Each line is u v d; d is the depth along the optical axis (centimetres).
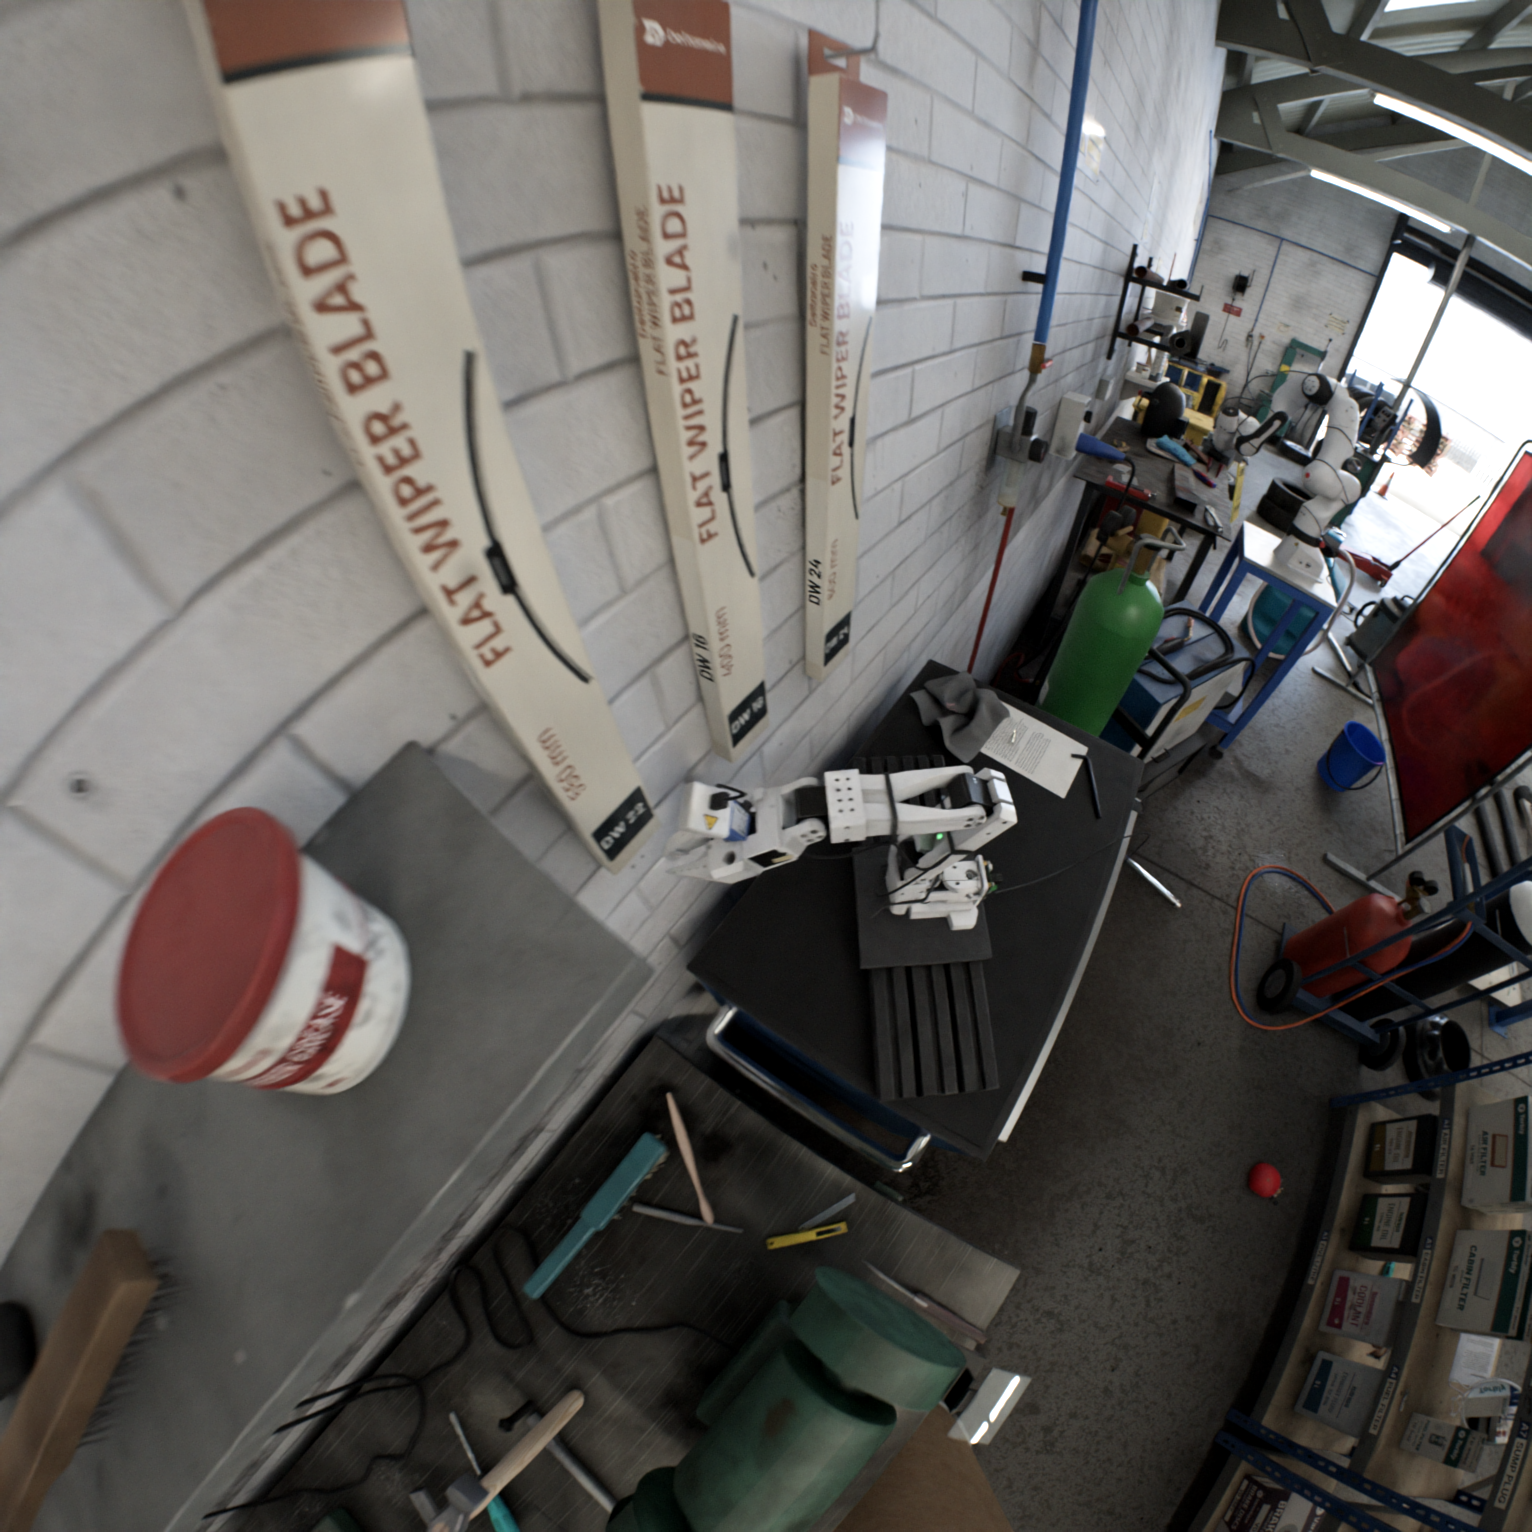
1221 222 408.4
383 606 20.9
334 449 15.2
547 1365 41.4
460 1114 14.8
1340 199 281.2
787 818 44.5
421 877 20.4
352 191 8.0
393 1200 12.5
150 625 11.5
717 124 15.5
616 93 12.3
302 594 17.0
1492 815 173.8
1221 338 534.7
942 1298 48.6
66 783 9.7
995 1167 120.7
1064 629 122.9
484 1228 55.2
